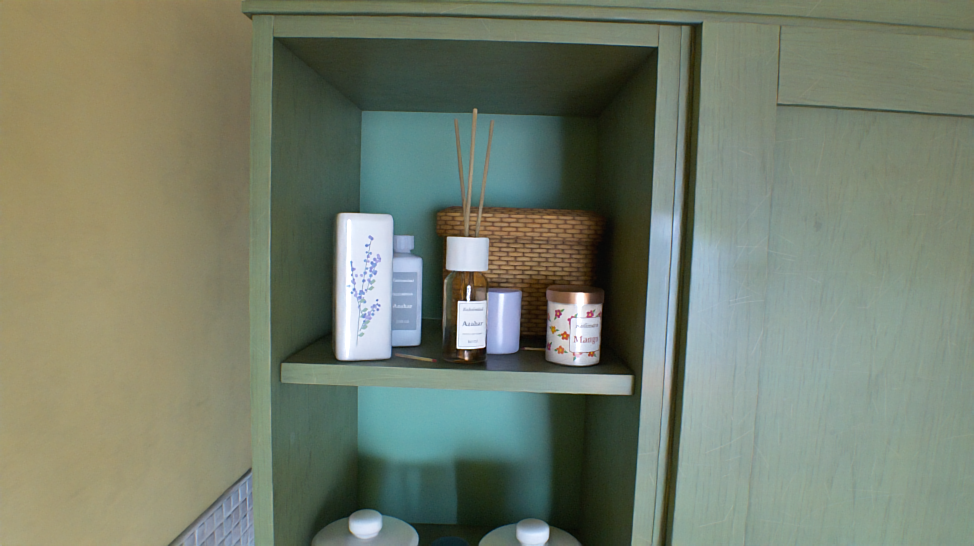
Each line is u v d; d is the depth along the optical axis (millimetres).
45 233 405
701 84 451
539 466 812
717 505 478
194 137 607
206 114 630
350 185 734
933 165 461
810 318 472
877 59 447
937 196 463
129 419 510
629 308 549
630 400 531
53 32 401
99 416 469
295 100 530
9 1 359
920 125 458
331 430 683
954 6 459
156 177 541
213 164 651
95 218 458
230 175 694
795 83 449
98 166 459
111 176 476
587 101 679
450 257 529
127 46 487
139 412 525
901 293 470
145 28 510
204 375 646
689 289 465
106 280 475
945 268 467
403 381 513
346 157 710
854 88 449
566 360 535
